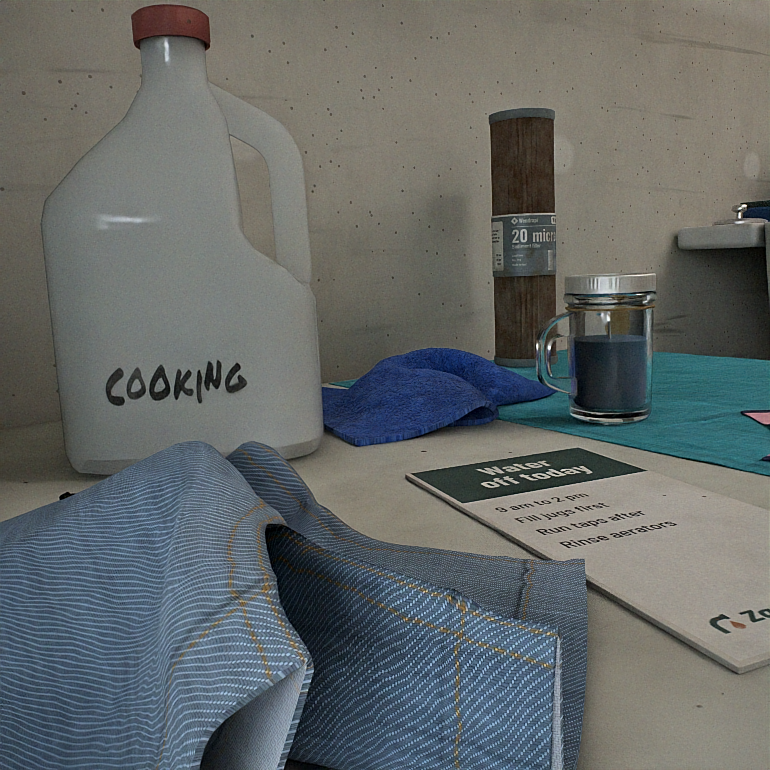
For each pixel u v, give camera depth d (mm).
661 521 309
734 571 258
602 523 310
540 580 251
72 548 212
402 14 766
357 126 750
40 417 615
